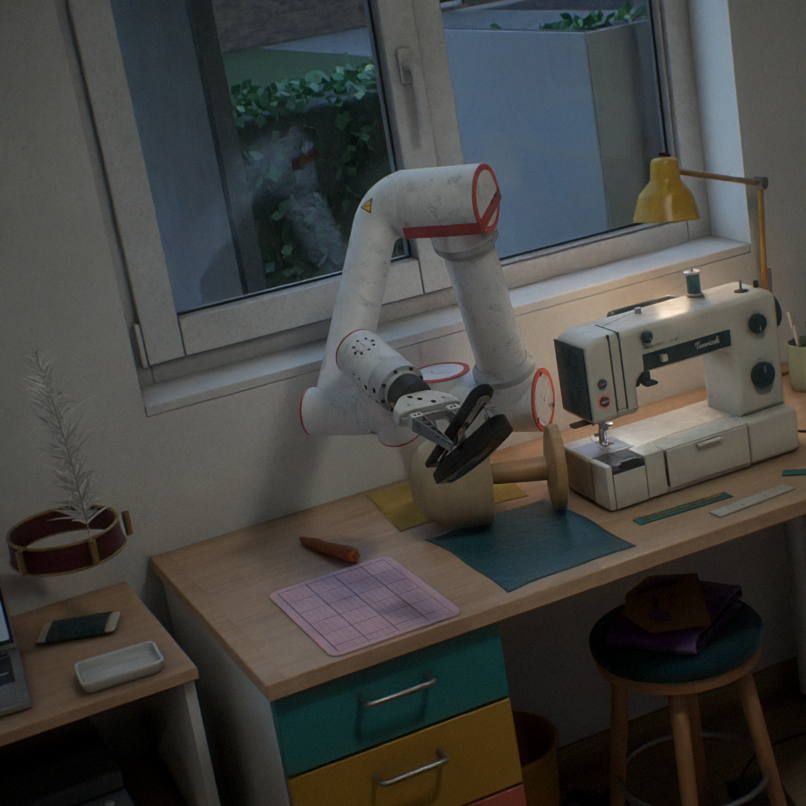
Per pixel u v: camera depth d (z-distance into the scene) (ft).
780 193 11.163
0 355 9.154
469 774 8.568
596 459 9.379
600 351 9.137
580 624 11.198
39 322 9.207
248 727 8.638
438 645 8.326
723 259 11.088
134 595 9.470
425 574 8.865
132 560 9.731
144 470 9.647
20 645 9.046
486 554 8.992
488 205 9.061
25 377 9.238
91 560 8.571
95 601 9.475
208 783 8.677
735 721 11.761
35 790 8.689
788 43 10.939
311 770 8.182
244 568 9.340
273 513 10.055
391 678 8.249
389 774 8.361
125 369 9.472
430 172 9.047
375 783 8.336
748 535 11.655
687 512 9.133
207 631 8.790
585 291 10.670
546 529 9.202
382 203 9.096
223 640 8.487
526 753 10.638
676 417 9.825
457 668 8.403
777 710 11.820
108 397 9.464
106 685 8.337
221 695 9.053
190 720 8.570
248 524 9.999
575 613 11.162
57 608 9.463
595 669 11.329
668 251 11.265
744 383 9.603
